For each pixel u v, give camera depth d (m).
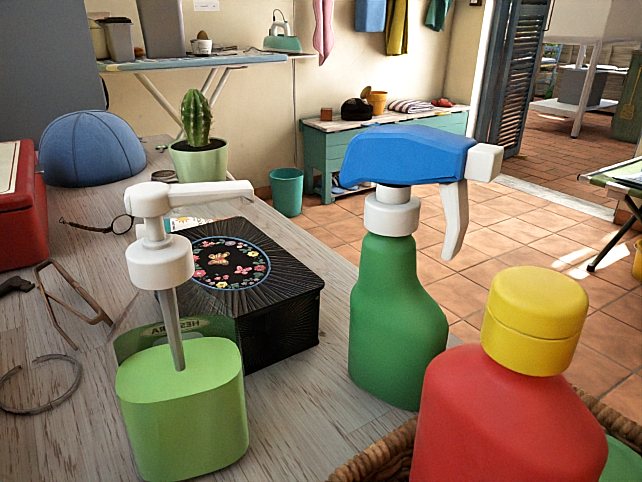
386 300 0.303
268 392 0.347
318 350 0.390
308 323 0.379
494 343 0.152
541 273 0.155
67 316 0.432
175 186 0.222
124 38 1.759
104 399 0.341
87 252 0.545
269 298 0.349
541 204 2.762
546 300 0.141
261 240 0.436
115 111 2.172
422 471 0.199
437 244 2.300
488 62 3.034
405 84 3.079
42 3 0.859
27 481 0.282
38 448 0.303
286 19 2.453
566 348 0.143
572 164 3.474
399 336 0.304
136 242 0.234
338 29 2.645
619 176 1.893
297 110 2.706
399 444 0.250
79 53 0.922
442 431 0.178
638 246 1.958
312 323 0.382
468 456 0.169
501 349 0.150
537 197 2.864
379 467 0.245
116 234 0.579
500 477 0.159
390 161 0.268
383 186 0.280
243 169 2.663
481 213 2.640
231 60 1.954
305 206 2.732
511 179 3.163
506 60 3.051
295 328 0.373
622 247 2.268
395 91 3.055
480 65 3.031
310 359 0.380
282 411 0.331
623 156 3.660
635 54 3.831
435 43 3.082
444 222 2.528
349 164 0.287
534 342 0.142
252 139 2.620
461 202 0.259
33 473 0.287
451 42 3.135
